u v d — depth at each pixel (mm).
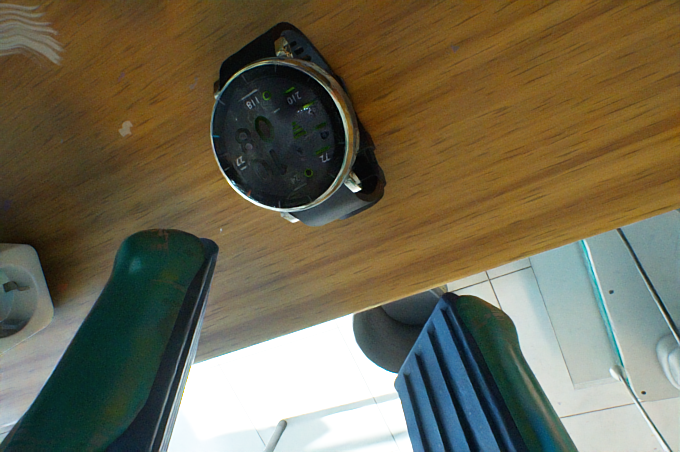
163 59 208
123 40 210
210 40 200
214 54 202
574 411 1195
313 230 217
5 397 312
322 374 1350
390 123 193
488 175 190
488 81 179
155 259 59
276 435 1375
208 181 222
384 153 198
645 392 904
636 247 824
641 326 866
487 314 75
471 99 182
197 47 203
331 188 138
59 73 223
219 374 1447
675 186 175
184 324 53
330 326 1292
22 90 232
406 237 207
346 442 1410
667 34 161
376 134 196
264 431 1477
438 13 176
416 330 1166
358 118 194
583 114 175
